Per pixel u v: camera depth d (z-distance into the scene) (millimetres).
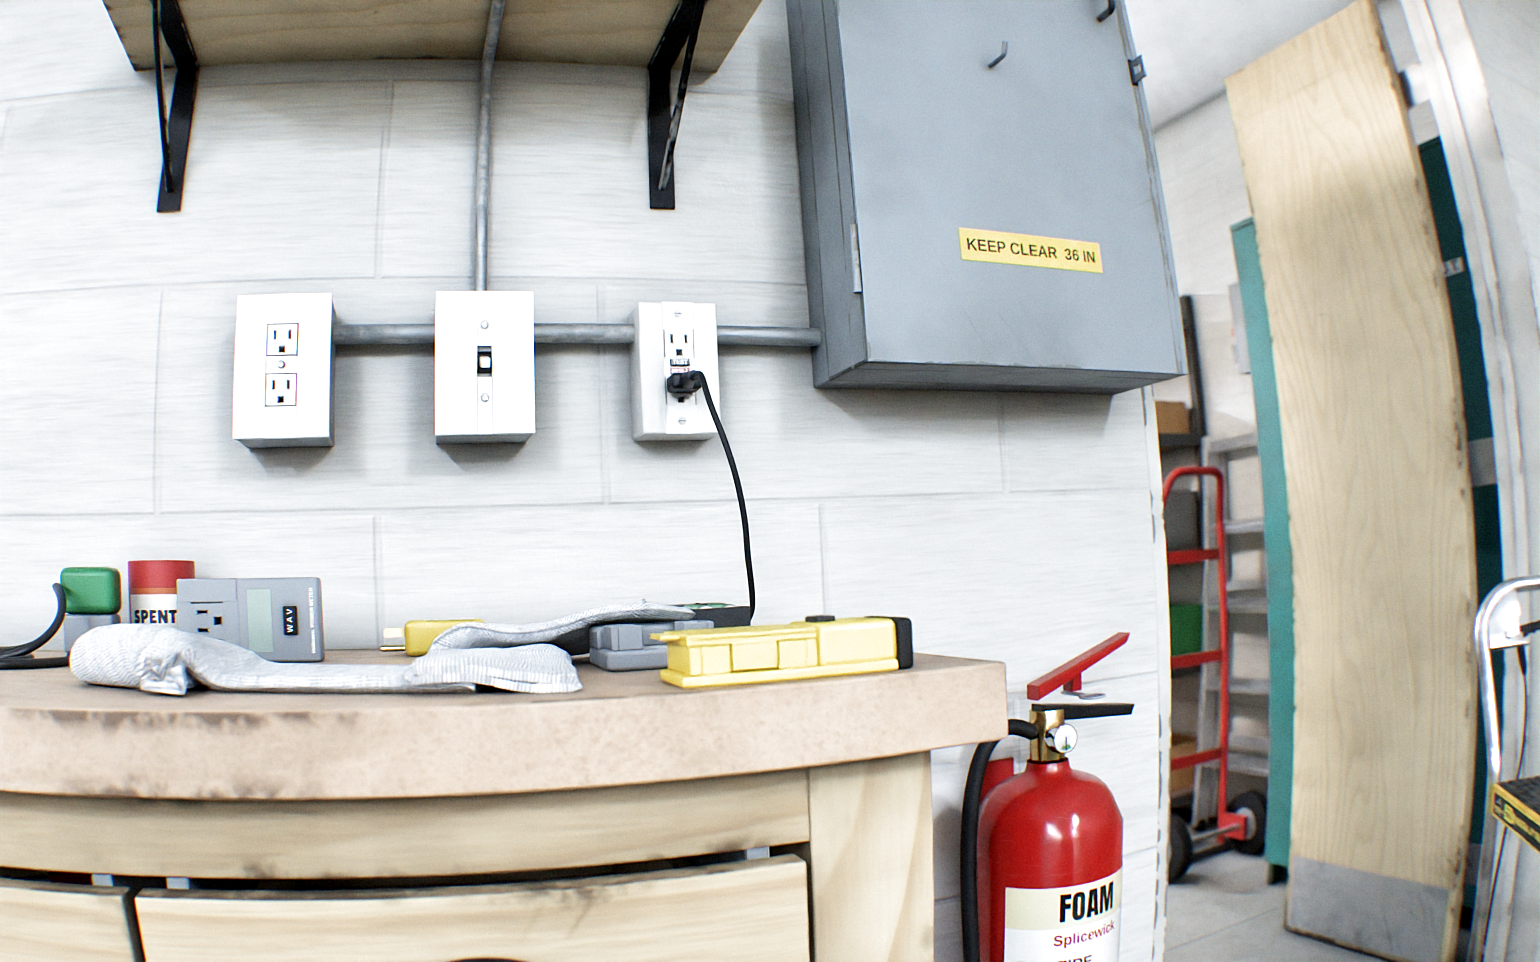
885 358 868
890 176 888
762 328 947
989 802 903
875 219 879
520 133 925
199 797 394
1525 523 1481
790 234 994
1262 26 2578
